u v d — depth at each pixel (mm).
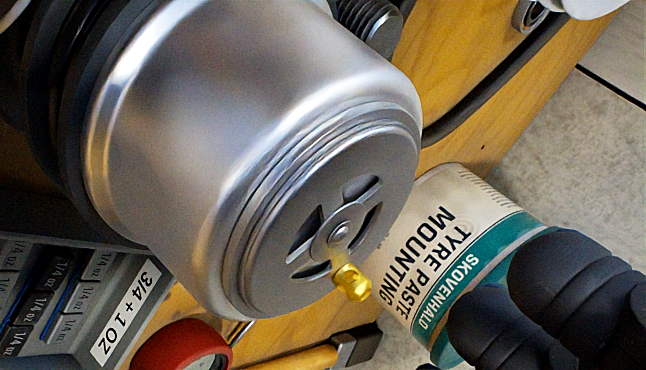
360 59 147
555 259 136
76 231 248
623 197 514
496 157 546
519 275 141
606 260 135
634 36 508
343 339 570
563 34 472
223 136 139
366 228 181
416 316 470
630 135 511
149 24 147
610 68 516
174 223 150
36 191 255
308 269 178
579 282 133
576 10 219
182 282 165
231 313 173
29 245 258
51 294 285
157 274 301
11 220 227
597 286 132
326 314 532
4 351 291
